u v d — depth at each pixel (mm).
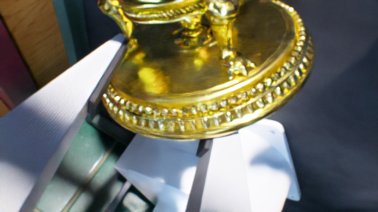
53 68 374
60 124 79
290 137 223
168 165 231
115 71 105
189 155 229
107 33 237
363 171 210
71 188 396
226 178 88
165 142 249
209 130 91
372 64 140
